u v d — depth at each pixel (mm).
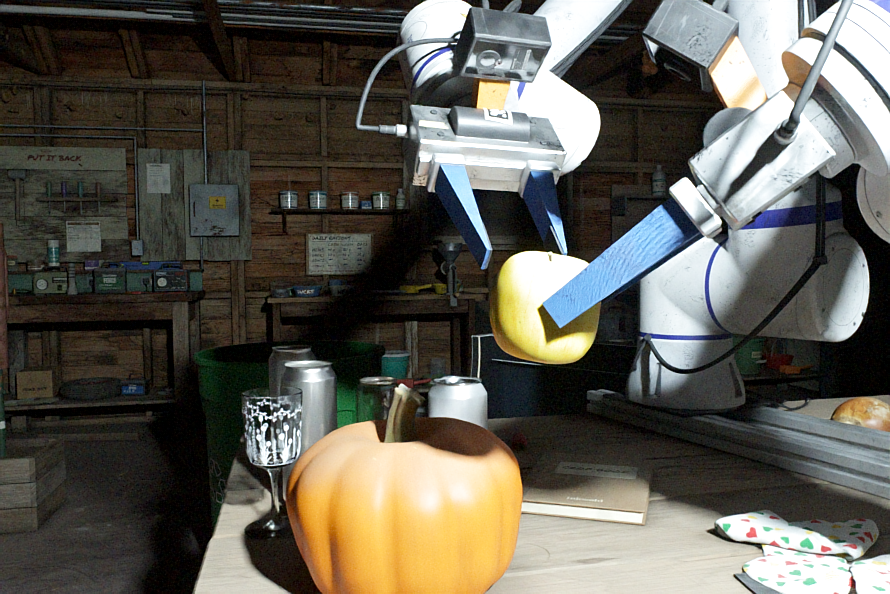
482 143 593
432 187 590
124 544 2723
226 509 835
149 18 3949
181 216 4843
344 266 5097
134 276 4684
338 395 2154
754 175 375
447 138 587
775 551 688
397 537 538
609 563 677
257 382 2084
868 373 5471
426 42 647
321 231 5152
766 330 1061
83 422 4781
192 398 4605
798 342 5736
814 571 634
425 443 588
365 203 5010
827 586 596
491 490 569
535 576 649
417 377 5254
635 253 412
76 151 4687
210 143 4965
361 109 613
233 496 882
